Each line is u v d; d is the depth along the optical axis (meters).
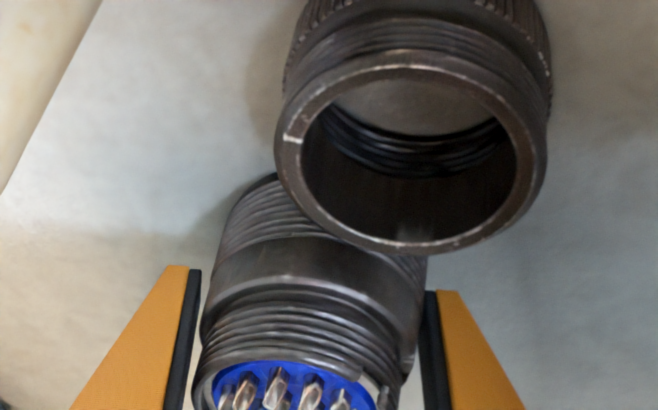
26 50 0.051
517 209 0.096
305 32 0.100
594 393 0.151
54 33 0.053
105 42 0.123
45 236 0.162
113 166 0.143
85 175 0.146
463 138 0.115
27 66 0.051
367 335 0.116
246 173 0.135
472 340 0.124
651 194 0.114
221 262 0.131
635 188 0.114
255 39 0.115
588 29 0.099
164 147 0.136
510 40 0.091
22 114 0.050
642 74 0.101
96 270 0.165
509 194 0.095
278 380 0.116
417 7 0.091
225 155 0.134
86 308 0.176
